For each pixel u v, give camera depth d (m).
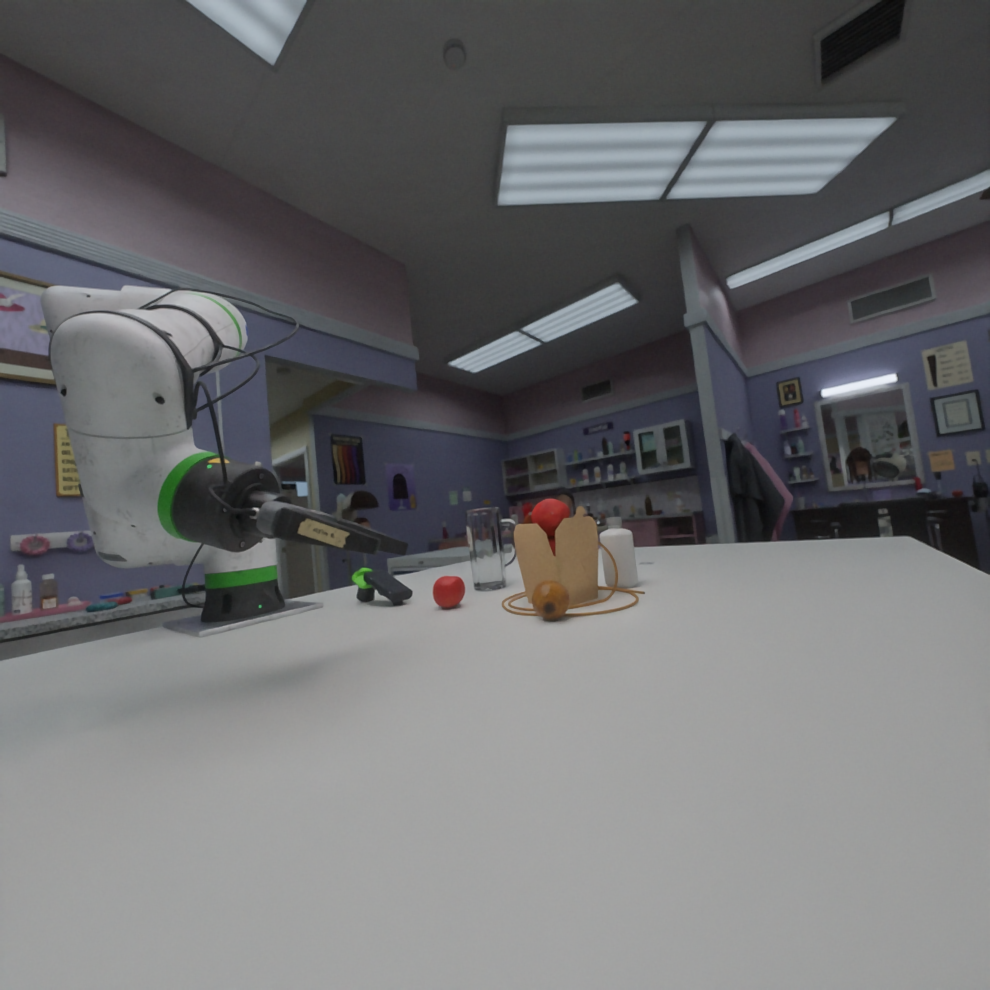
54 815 0.247
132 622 1.534
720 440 3.206
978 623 0.401
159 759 0.302
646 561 1.088
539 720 0.301
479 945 0.145
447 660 0.456
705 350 3.232
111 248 1.948
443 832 0.200
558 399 6.600
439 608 0.751
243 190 2.485
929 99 2.435
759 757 0.232
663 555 1.176
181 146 2.248
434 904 0.163
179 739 0.331
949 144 2.783
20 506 1.649
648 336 5.437
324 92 2.051
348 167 2.483
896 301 4.073
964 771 0.205
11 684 0.543
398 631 0.611
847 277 4.310
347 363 2.897
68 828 0.233
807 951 0.132
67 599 1.717
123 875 0.194
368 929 0.155
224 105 2.063
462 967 0.138
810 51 2.098
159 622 1.594
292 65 1.921
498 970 0.136
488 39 1.899
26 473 1.672
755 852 0.171
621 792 0.215
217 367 0.656
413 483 5.534
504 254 3.449
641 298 4.420
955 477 3.845
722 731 0.262
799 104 2.366
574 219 3.123
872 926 0.138
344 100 2.099
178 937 0.160
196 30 1.755
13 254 1.719
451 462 6.148
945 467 3.883
